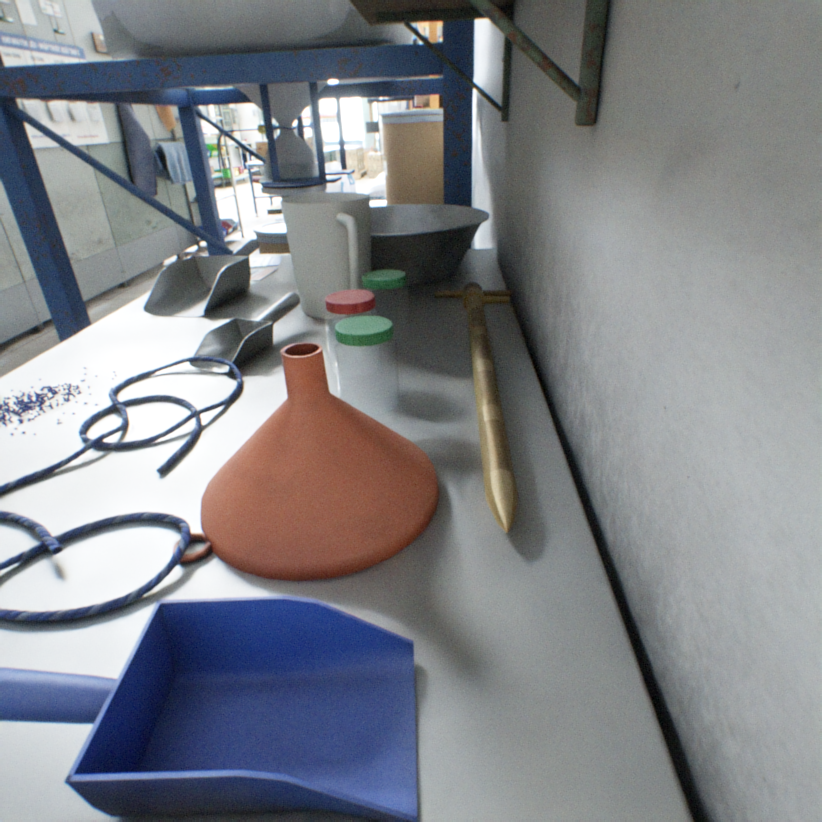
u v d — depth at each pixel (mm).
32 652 321
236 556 370
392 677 294
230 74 1253
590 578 355
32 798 250
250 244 1086
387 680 293
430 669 301
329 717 276
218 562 381
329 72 1239
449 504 429
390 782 248
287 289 1013
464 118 1258
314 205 760
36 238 1456
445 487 449
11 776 259
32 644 326
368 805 220
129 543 403
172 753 263
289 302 798
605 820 233
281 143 1809
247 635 293
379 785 247
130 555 391
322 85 1734
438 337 759
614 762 254
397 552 383
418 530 397
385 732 268
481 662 303
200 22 1340
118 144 4333
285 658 297
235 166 13360
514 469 468
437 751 261
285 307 790
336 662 298
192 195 5587
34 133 3436
